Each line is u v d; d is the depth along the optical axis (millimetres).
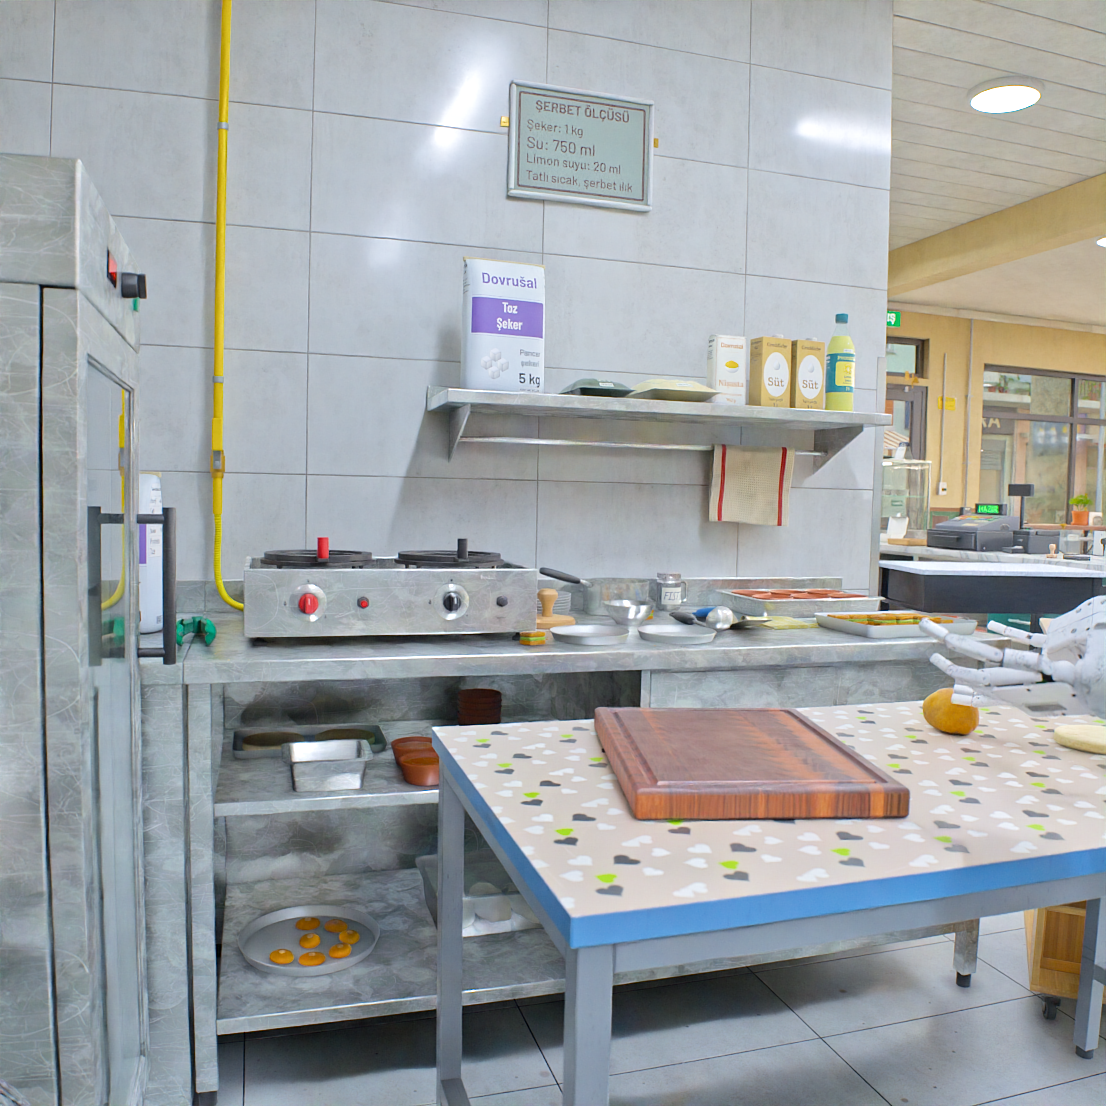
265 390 2323
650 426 2625
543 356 2346
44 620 1029
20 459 1009
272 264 2308
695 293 2639
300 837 2387
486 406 2275
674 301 2623
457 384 2461
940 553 5032
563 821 1088
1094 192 4815
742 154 2655
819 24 2702
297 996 1817
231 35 2243
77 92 2153
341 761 1837
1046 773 1308
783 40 2671
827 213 2746
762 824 1090
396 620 1882
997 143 4438
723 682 1983
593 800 1166
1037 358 8646
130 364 1438
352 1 2320
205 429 2288
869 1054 1960
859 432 2562
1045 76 3697
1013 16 3240
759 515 2649
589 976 859
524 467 2528
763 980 2275
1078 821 1106
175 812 1667
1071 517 8981
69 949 1056
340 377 2374
